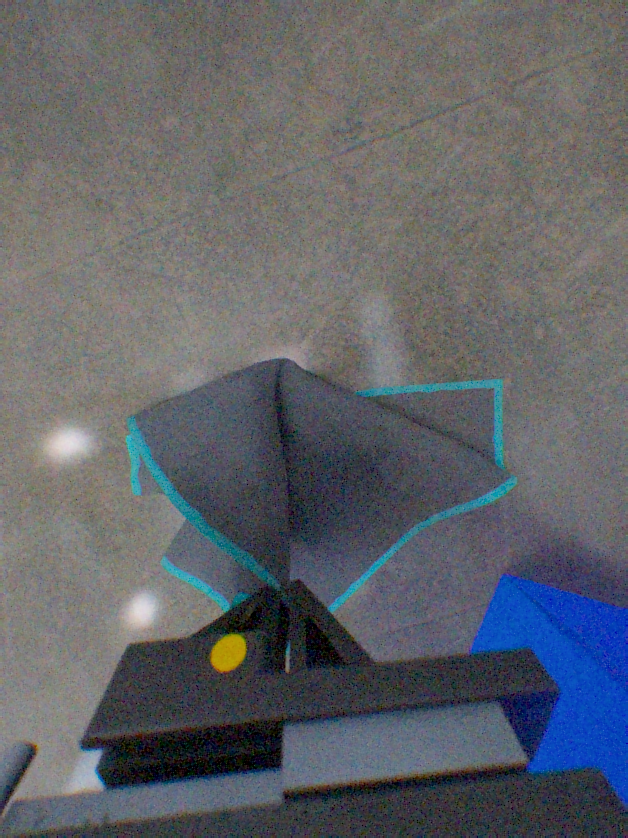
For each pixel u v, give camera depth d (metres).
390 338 0.170
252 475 0.135
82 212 0.163
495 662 0.060
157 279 0.167
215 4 0.150
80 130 0.158
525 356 0.170
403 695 0.056
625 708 0.116
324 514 0.171
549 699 0.057
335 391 0.160
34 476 0.184
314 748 0.051
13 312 0.171
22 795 0.215
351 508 0.176
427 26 0.150
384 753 0.050
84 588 0.193
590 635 0.164
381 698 0.055
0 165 0.161
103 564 0.191
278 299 0.168
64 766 0.211
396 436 0.162
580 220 0.161
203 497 0.126
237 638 0.067
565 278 0.165
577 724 0.129
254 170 0.159
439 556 0.187
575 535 0.184
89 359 0.174
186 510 0.122
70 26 0.152
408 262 0.164
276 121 0.156
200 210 0.162
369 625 0.194
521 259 0.164
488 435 0.175
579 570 0.187
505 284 0.165
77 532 0.188
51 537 0.189
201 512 0.122
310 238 0.164
